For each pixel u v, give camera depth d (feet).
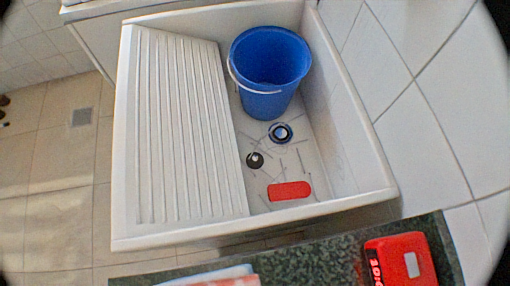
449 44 0.930
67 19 2.056
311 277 1.213
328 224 2.815
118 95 1.726
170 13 2.075
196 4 2.225
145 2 2.091
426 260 1.052
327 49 1.937
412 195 1.343
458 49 0.890
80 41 2.288
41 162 4.499
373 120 1.624
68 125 4.847
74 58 5.004
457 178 1.013
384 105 1.477
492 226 0.829
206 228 1.343
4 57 4.361
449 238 1.066
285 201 2.306
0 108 5.053
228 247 3.929
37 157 4.543
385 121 1.495
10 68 4.682
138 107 1.717
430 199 1.203
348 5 1.635
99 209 4.151
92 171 4.439
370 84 1.582
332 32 1.950
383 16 1.310
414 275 1.015
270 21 2.332
